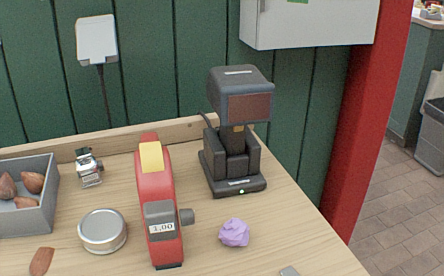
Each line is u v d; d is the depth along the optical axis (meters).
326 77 0.866
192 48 0.702
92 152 0.559
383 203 1.696
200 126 0.612
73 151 0.545
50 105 0.649
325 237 0.422
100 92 0.676
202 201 0.482
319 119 0.932
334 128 0.972
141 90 0.708
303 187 1.055
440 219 1.565
